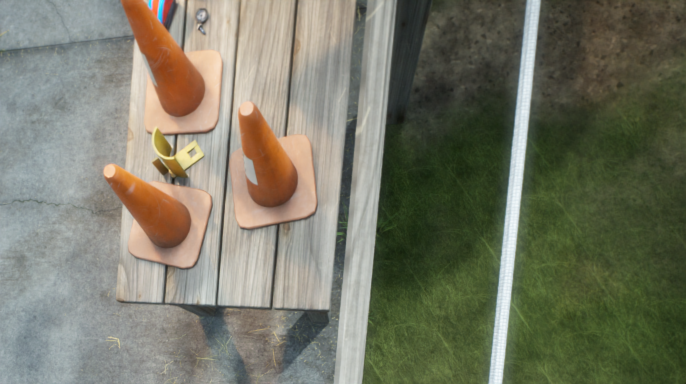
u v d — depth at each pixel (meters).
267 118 1.055
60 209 1.907
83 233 1.880
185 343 1.769
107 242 1.852
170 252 1.107
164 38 0.911
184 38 1.122
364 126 0.403
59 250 1.910
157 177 1.127
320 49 1.023
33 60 1.934
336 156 1.016
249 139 0.817
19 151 1.956
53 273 1.918
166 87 1.010
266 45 1.054
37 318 1.941
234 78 1.094
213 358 1.740
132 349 1.828
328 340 1.629
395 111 1.490
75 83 1.883
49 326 1.926
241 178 1.060
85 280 1.880
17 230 1.962
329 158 1.020
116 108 1.836
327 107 1.020
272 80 1.051
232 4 1.074
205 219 1.084
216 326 1.736
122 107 1.830
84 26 1.870
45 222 1.926
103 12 1.847
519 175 0.217
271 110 1.053
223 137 1.083
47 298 1.927
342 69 1.011
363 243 0.404
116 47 1.834
